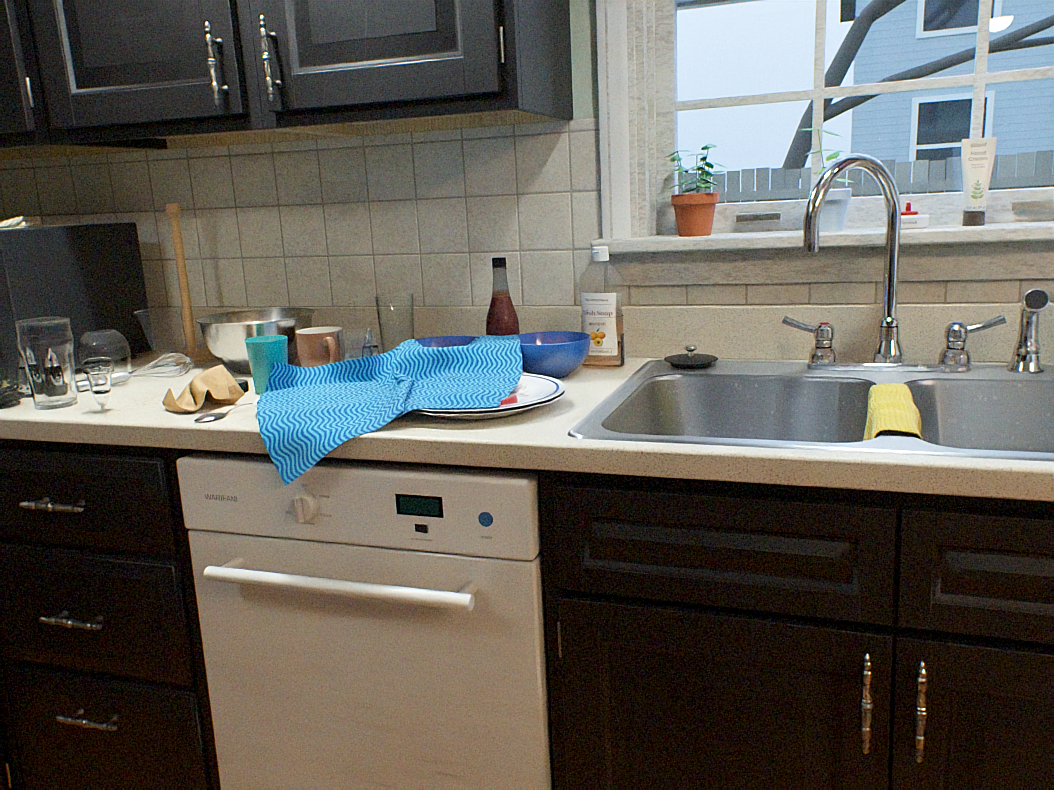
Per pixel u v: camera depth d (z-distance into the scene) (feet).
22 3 5.618
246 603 4.761
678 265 5.578
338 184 6.280
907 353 5.231
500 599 4.235
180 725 5.105
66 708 5.378
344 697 4.679
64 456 4.982
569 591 4.162
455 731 4.489
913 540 3.530
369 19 4.830
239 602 4.776
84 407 5.111
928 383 4.759
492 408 4.230
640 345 5.750
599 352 5.438
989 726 3.599
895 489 3.462
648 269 5.646
